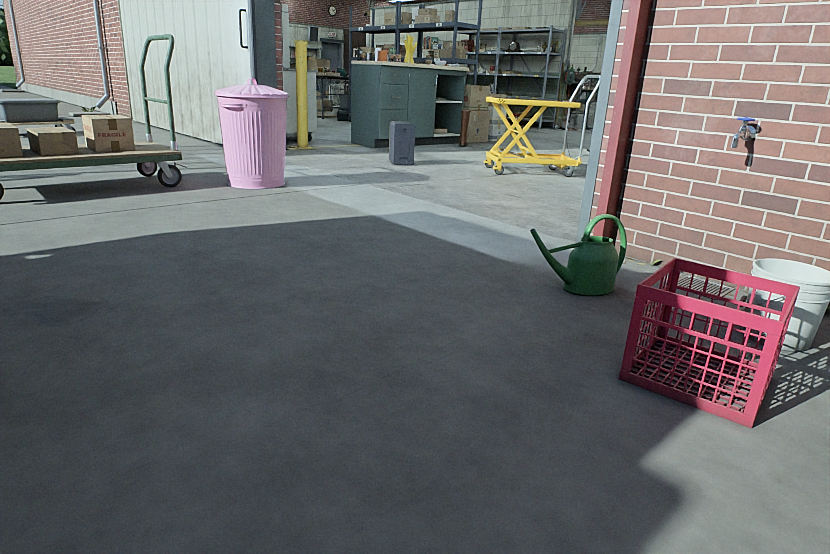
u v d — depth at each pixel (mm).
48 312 1690
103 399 1265
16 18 13888
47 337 1536
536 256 2506
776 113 2004
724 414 1316
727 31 2070
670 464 1145
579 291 2057
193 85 5824
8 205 2921
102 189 3404
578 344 1666
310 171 4394
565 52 10002
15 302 1747
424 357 1541
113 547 875
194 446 1125
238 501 987
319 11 21391
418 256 2418
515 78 10914
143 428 1172
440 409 1300
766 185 2076
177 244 2411
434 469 1098
